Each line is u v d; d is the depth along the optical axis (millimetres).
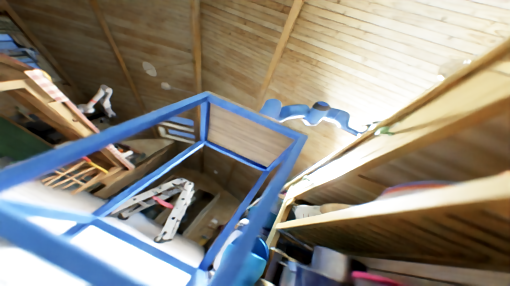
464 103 349
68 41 2764
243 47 2043
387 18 1171
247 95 2527
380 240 527
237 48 2106
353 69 1483
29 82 1107
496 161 412
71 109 1380
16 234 216
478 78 360
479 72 369
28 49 1355
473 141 397
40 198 985
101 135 354
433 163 485
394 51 1252
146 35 2482
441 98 420
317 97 1856
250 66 2156
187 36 2405
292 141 635
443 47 1099
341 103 1735
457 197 249
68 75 3437
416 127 431
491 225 284
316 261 530
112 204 555
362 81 1498
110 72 3199
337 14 1320
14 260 347
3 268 311
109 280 209
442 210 290
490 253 348
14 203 287
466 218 294
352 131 1055
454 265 436
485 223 286
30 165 276
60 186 2121
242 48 2060
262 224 313
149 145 4783
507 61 326
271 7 1578
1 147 1770
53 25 2566
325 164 853
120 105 4041
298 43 1629
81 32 2595
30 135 1910
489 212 287
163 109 469
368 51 1344
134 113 4238
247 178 4569
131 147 4584
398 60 1269
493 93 307
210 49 2405
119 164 2300
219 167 5453
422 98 466
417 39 1146
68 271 205
